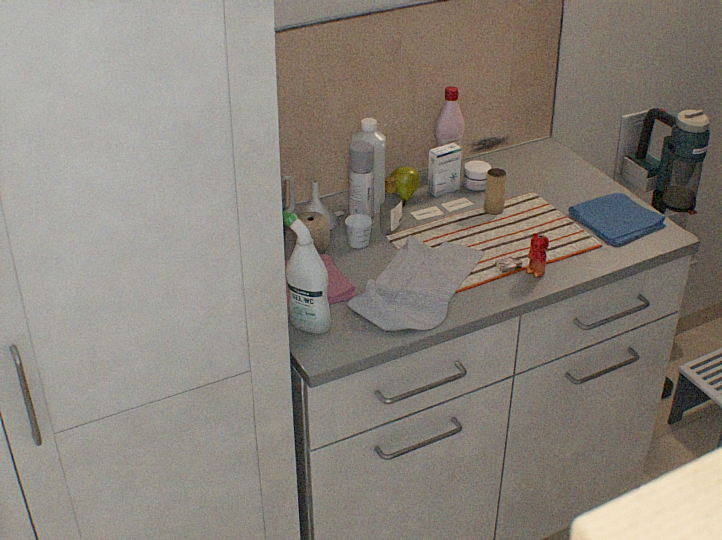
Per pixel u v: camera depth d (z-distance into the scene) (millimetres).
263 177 1637
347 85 2287
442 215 2345
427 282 2112
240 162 1602
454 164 2392
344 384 1962
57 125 1424
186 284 1670
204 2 1440
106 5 1371
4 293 1510
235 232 1666
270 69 1545
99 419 1718
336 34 2207
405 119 2413
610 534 398
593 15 2550
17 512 1728
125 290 1618
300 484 2123
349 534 2204
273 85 1561
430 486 2255
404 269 2154
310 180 2369
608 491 2645
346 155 2382
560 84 2613
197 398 1799
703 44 2799
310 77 2231
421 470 2210
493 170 2322
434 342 2002
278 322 1802
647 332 2366
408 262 2171
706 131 2604
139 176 1530
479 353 2108
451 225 2303
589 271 2165
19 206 1456
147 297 1645
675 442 3012
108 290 1603
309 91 2247
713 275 3375
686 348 3379
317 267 1905
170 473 1861
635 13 2616
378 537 2259
